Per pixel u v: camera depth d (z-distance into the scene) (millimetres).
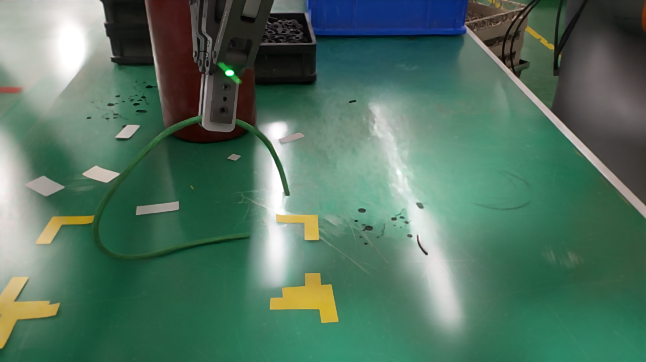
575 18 694
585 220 504
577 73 737
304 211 508
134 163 376
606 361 369
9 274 430
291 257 453
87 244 463
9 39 910
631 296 421
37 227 481
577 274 441
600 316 403
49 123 652
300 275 434
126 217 496
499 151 613
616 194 542
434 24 955
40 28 964
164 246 462
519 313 404
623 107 703
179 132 614
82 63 822
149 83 762
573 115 742
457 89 762
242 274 434
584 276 439
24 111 678
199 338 379
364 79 789
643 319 401
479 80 792
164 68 580
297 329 387
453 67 836
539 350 375
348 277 433
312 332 385
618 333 390
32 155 587
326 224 492
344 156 597
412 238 477
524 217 506
